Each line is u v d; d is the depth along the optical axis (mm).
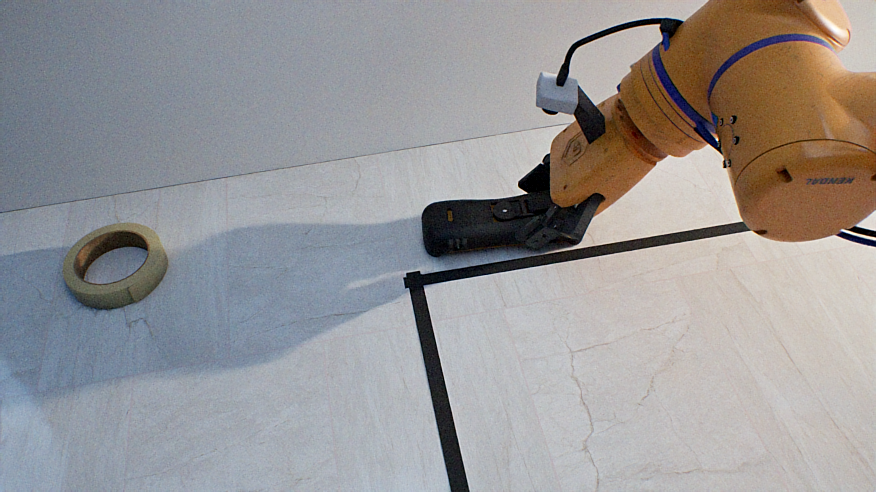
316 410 725
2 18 761
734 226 862
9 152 870
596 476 670
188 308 815
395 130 951
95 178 917
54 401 744
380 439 702
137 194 939
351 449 697
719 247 842
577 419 708
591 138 747
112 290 803
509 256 846
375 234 877
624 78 720
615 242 853
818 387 720
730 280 810
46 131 860
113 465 696
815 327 765
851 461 669
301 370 756
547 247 852
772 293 796
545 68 927
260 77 862
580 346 762
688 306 789
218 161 933
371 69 882
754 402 712
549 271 829
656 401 717
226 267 852
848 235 615
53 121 852
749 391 720
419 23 852
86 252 852
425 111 939
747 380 728
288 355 769
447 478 674
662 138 693
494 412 716
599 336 769
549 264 835
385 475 678
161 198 932
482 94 937
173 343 785
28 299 833
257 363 764
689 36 654
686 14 910
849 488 653
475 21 863
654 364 744
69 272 823
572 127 800
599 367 744
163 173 931
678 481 663
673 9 901
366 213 900
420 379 744
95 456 703
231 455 698
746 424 697
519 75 927
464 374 745
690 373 736
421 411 720
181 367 765
